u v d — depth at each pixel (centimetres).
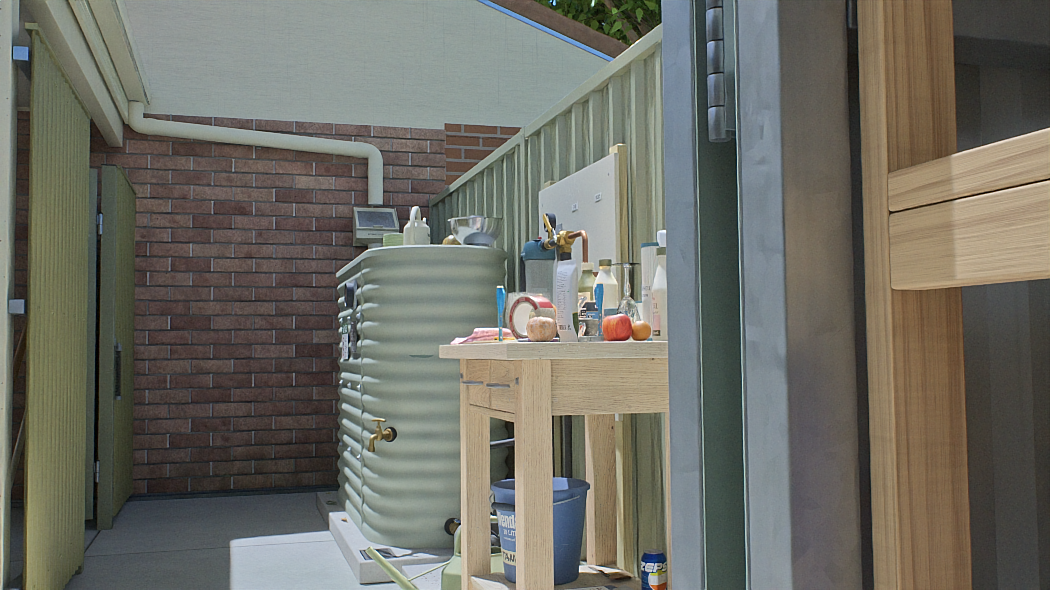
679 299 56.8
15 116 286.9
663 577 244.8
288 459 598.1
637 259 309.4
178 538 454.5
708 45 53.9
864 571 52.4
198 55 596.0
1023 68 56.6
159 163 585.3
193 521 500.1
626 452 309.3
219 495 585.3
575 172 365.9
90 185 484.0
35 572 287.9
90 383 479.6
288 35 612.0
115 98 523.3
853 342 48.0
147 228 582.3
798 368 47.1
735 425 56.7
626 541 307.8
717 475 55.6
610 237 314.5
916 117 46.9
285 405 598.6
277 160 606.0
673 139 57.5
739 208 51.4
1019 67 56.3
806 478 46.9
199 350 586.1
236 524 490.0
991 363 57.0
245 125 600.6
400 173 626.5
